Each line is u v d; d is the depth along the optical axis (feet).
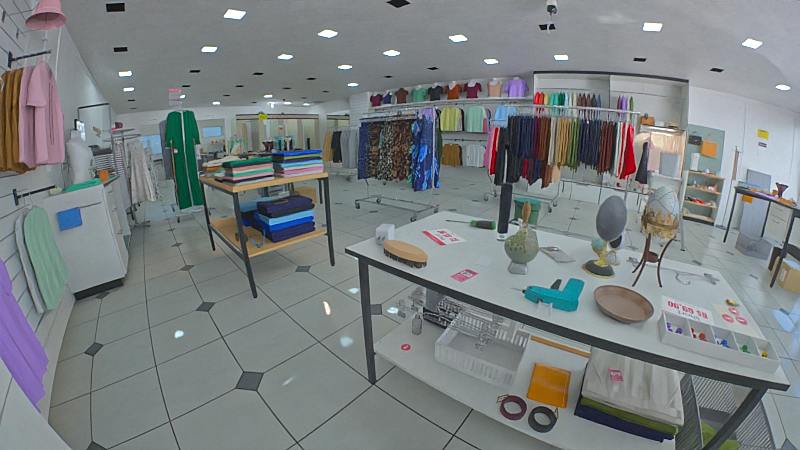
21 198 2.032
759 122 7.126
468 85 18.848
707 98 9.313
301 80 18.796
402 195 15.673
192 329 4.036
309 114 31.519
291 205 5.895
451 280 2.126
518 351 3.084
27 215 1.954
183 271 6.127
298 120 30.551
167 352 3.356
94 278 4.295
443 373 2.834
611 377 2.049
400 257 2.423
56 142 2.522
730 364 0.811
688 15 4.271
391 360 3.060
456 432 2.635
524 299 1.821
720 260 6.147
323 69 16.249
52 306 2.244
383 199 14.628
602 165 5.889
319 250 7.896
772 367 0.575
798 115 4.702
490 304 1.810
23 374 0.806
